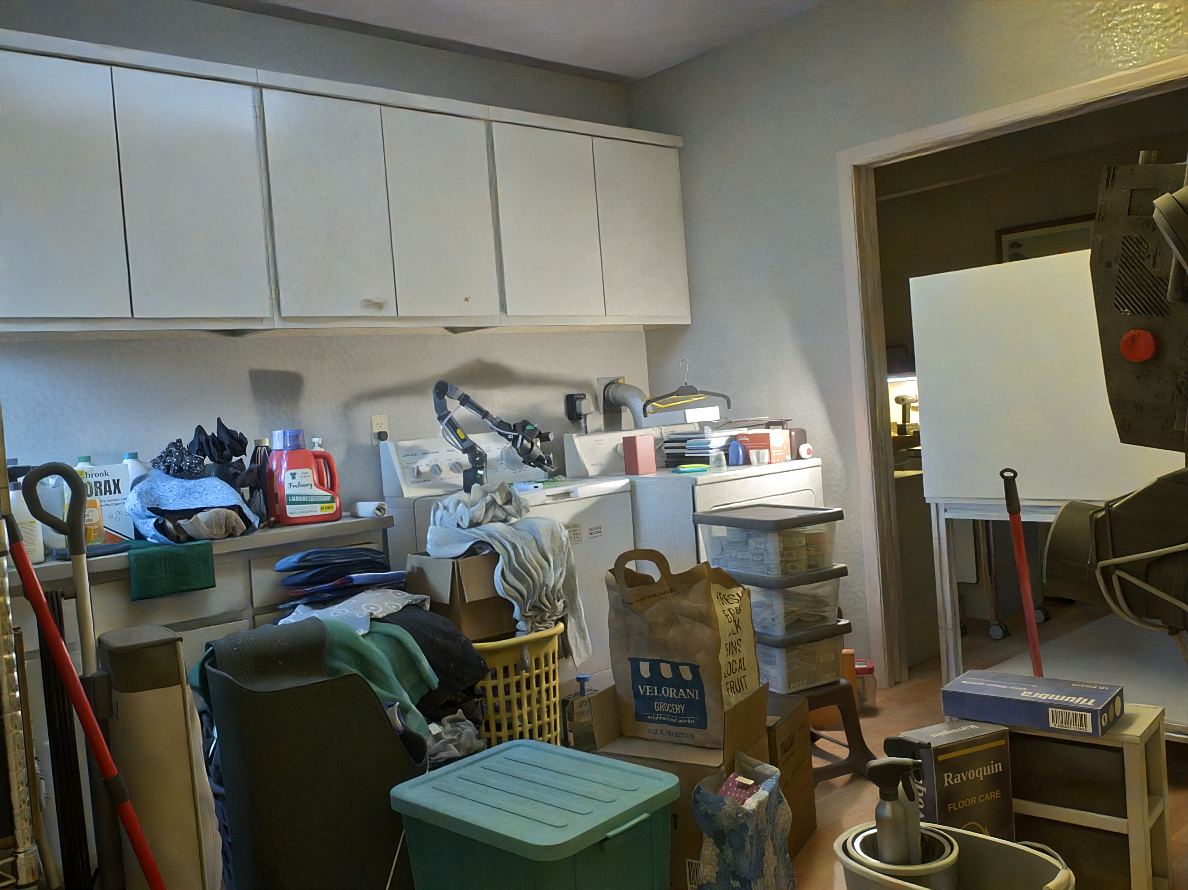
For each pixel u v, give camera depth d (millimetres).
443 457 4011
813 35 4069
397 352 4038
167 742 1903
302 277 3433
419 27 3952
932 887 1983
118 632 2024
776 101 4231
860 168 4018
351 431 3899
